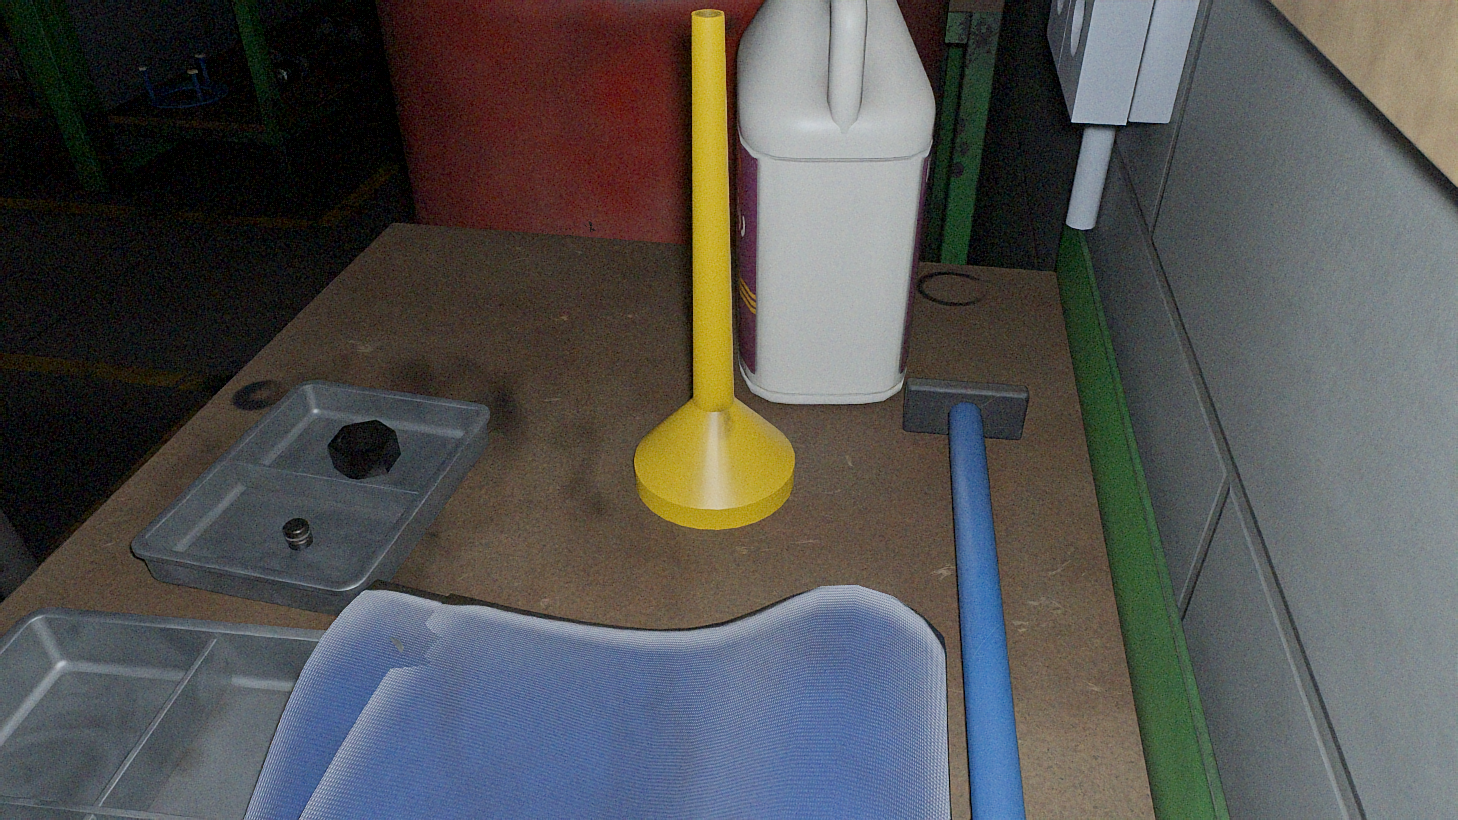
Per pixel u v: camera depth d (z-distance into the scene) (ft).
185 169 10.642
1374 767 0.870
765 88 1.782
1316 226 1.099
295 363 2.231
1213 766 1.166
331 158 10.877
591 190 2.894
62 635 1.495
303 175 10.502
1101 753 1.412
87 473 6.536
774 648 1.407
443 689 1.365
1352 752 0.910
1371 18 0.851
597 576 1.695
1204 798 1.156
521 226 3.041
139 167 10.573
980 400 1.947
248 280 8.651
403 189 10.202
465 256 2.646
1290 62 1.220
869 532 1.781
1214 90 1.512
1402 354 0.891
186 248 9.147
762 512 1.802
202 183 10.341
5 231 9.445
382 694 1.337
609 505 1.842
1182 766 1.241
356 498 1.810
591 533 1.781
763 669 1.386
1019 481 1.893
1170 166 1.717
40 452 6.717
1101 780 1.377
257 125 9.655
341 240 9.269
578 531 1.785
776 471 1.815
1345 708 0.931
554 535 1.777
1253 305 1.265
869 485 1.885
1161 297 1.693
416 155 3.254
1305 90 1.166
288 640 1.436
